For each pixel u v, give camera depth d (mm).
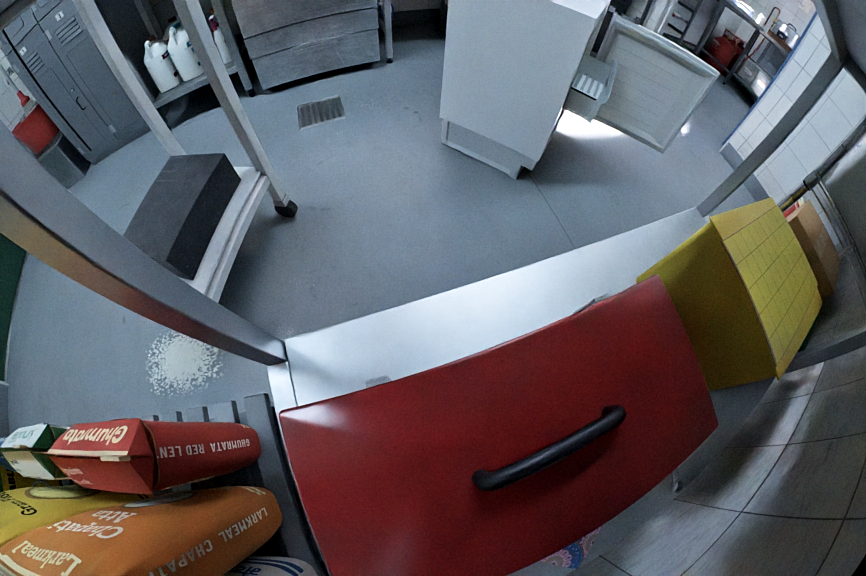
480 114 819
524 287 501
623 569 260
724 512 225
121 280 146
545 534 193
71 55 533
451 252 835
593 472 216
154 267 188
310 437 232
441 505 210
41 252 88
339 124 1071
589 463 220
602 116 928
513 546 190
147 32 907
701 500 296
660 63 642
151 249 469
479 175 959
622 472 213
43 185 78
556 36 504
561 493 210
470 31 607
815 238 430
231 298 766
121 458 155
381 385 255
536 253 838
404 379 258
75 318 701
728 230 300
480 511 207
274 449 480
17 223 65
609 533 315
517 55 600
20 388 521
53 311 702
